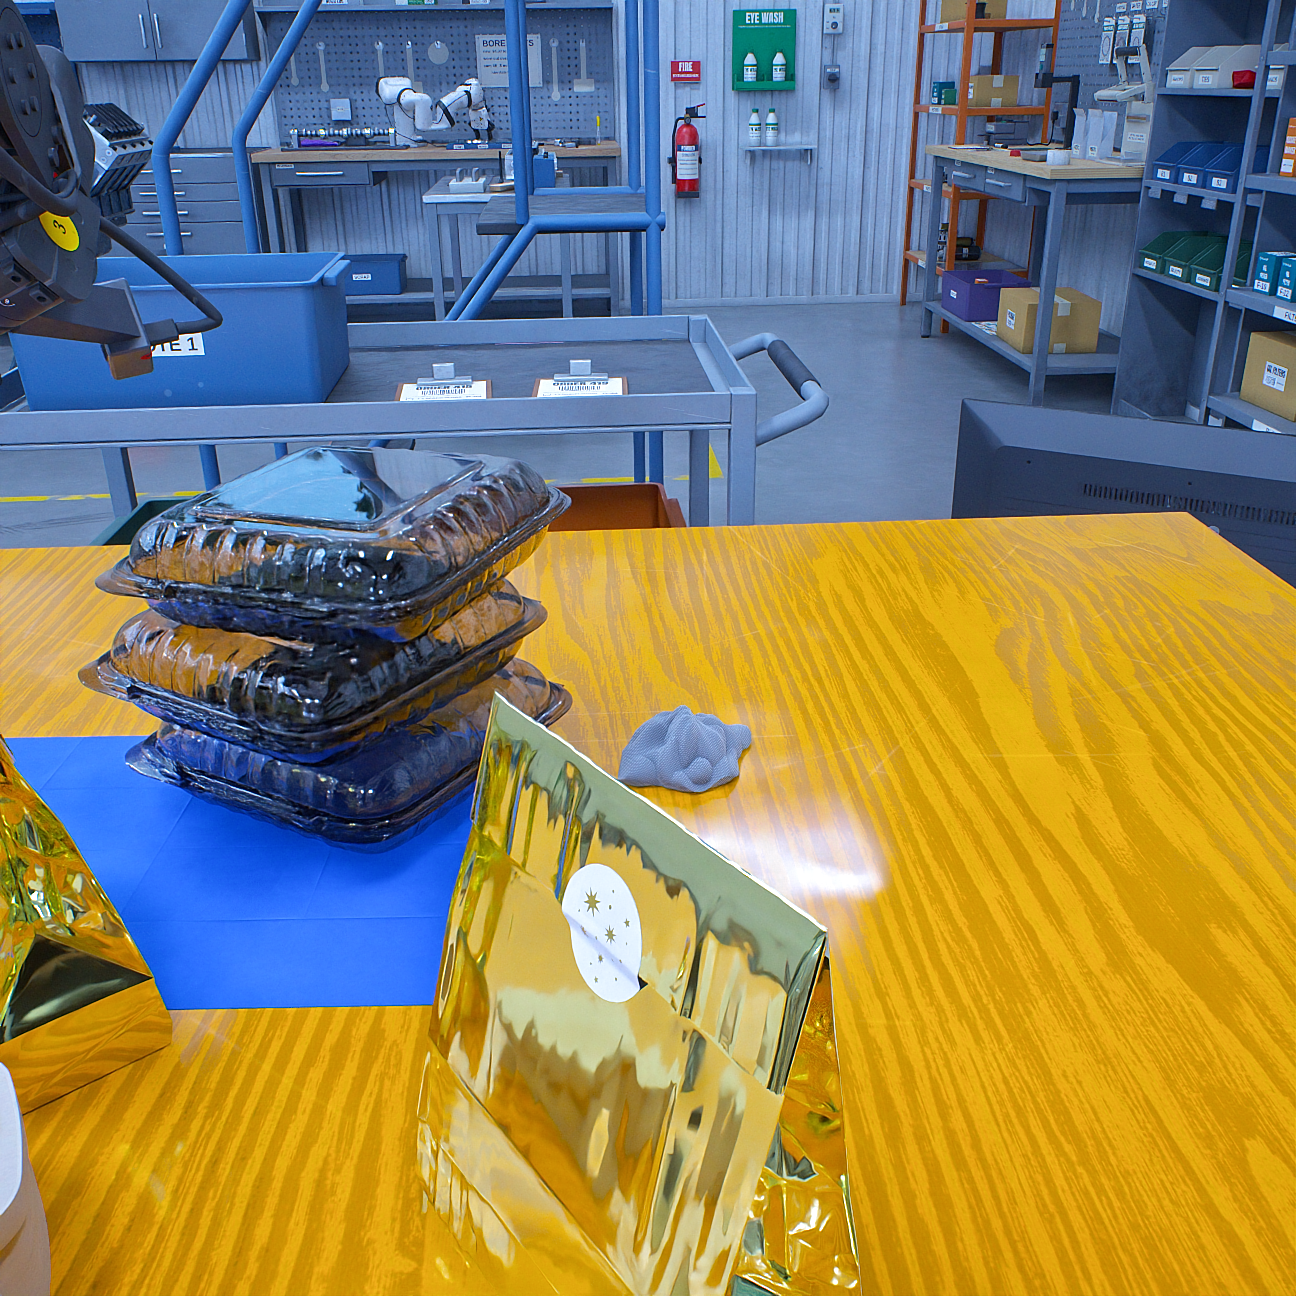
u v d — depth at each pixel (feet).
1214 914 2.303
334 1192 1.754
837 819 2.613
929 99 22.876
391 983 2.156
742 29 22.110
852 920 2.301
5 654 3.424
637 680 3.225
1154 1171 1.769
